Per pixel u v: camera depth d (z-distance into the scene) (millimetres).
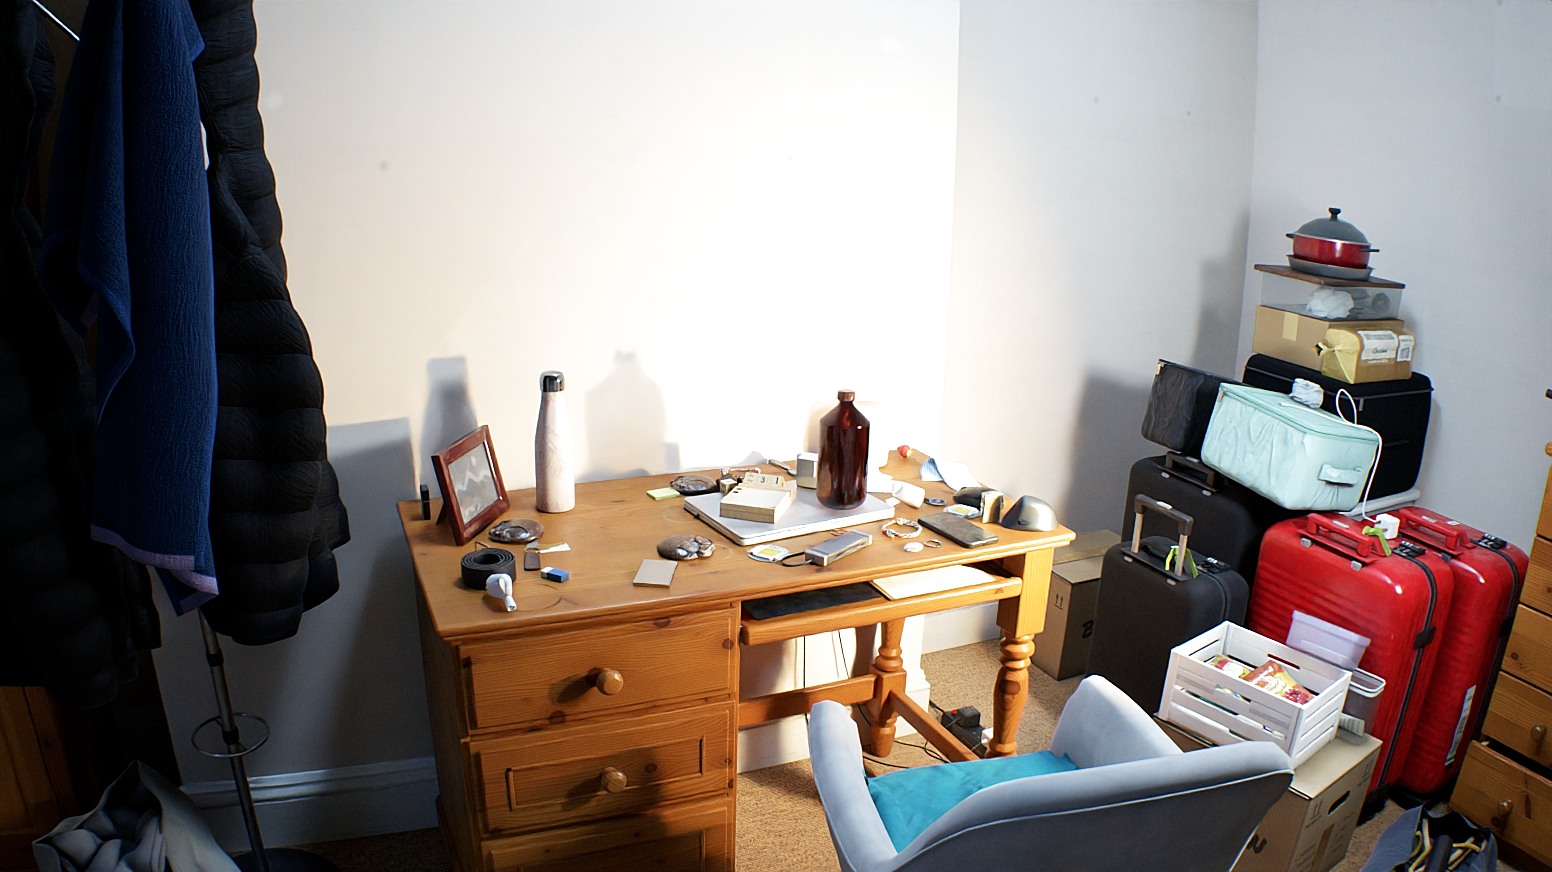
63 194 1208
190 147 1268
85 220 1202
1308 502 2211
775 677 2461
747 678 2431
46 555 1308
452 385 1992
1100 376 3097
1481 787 1963
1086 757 1635
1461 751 2088
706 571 1717
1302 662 2024
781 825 2269
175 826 1624
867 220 2244
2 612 1357
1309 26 2828
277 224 1569
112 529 1350
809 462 2043
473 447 1865
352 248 1848
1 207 1262
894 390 2381
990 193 2780
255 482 1509
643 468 2193
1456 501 2554
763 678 2448
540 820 1647
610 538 1841
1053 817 1042
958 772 1635
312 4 1695
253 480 1508
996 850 1080
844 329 2291
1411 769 2132
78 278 1327
